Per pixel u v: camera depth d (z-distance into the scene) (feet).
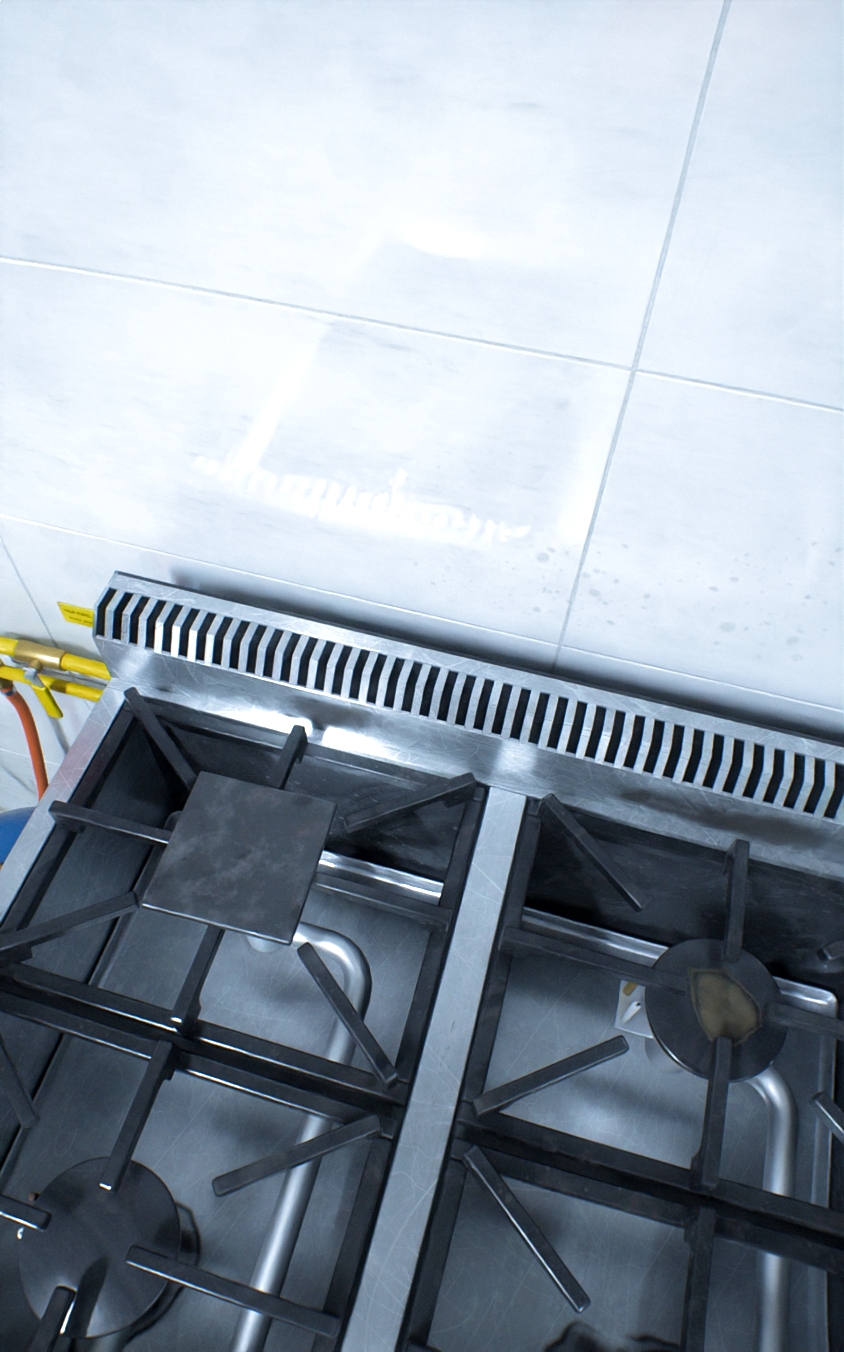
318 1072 2.203
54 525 2.985
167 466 2.588
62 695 4.034
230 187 1.839
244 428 2.380
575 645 2.719
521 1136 2.127
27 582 3.330
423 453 2.271
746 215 1.596
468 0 1.445
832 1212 2.033
